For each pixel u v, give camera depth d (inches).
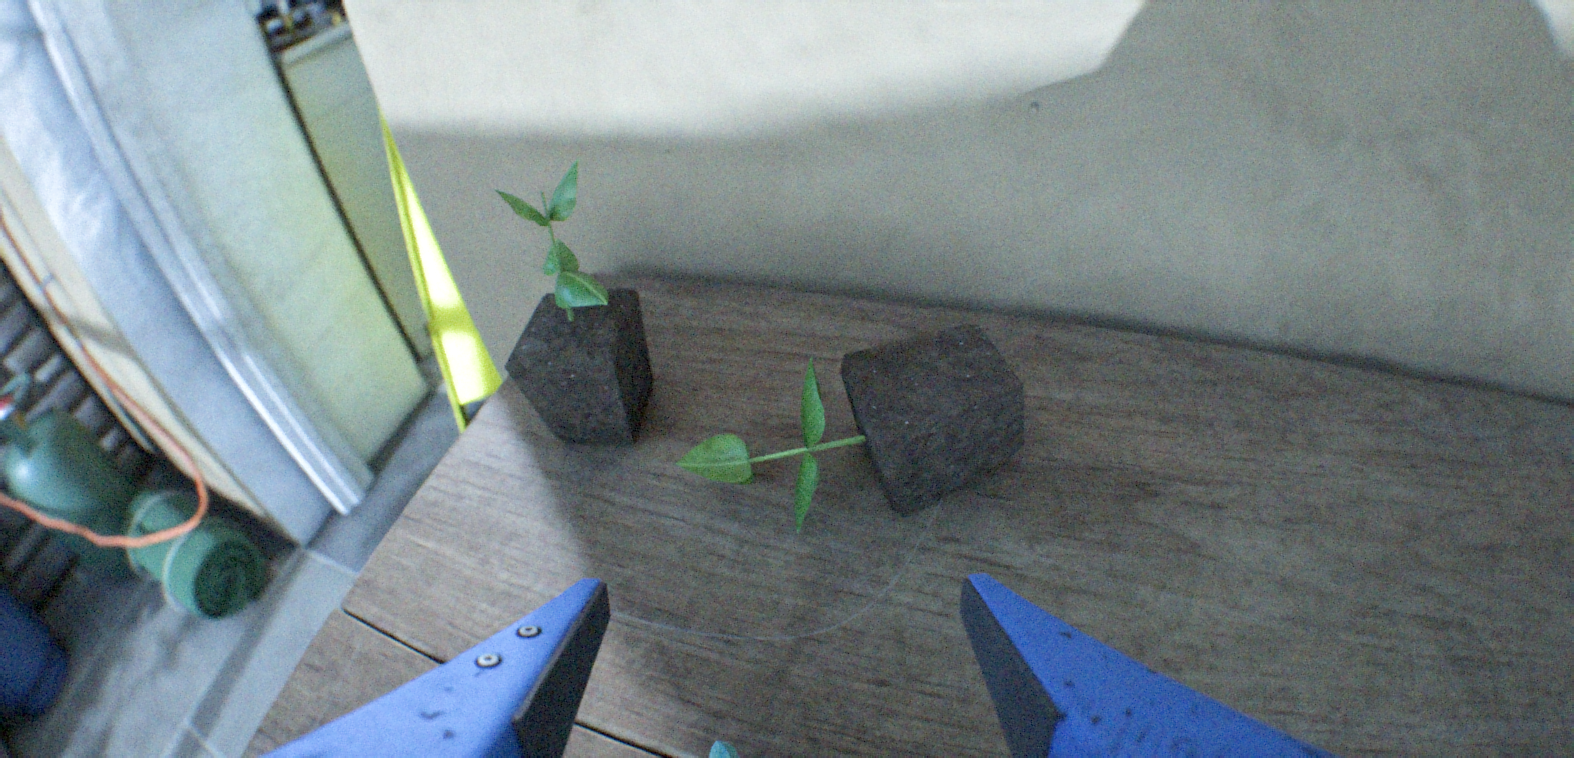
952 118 8.96
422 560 7.82
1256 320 9.28
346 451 50.44
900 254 10.83
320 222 47.13
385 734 2.44
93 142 26.14
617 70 10.01
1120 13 7.16
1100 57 7.64
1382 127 6.54
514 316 15.16
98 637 40.30
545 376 8.01
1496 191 6.12
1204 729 2.37
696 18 9.04
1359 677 5.15
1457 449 6.94
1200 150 7.94
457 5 9.85
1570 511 5.55
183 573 38.36
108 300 30.11
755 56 9.22
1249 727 2.30
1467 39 5.16
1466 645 4.91
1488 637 4.86
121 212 30.04
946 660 6.33
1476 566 5.57
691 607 7.11
